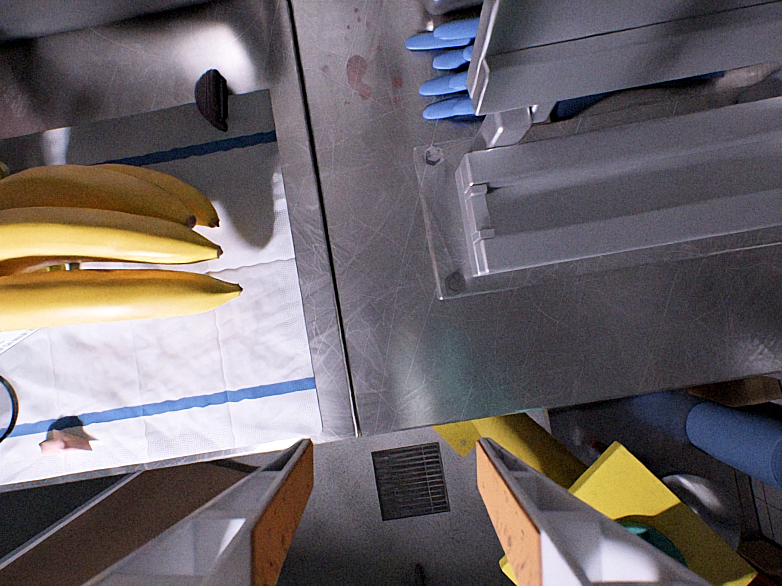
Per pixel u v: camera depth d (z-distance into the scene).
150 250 0.162
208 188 0.235
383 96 0.233
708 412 0.841
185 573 0.055
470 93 0.158
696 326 0.219
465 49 0.221
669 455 0.882
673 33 0.132
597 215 0.196
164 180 0.205
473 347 0.224
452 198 0.216
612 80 0.148
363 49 0.235
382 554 1.100
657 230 0.179
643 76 0.149
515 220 0.198
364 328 0.228
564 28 0.131
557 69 0.137
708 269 0.220
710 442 0.814
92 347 0.234
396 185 0.230
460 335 0.225
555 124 0.215
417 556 1.095
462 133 0.230
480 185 0.184
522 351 0.223
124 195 0.172
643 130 0.181
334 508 1.111
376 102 0.233
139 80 0.241
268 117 0.235
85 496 1.146
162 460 0.230
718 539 0.310
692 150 0.187
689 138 0.180
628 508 0.315
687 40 0.133
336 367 0.227
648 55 0.137
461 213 0.216
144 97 0.240
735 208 0.178
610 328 0.221
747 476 0.872
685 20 0.133
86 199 0.170
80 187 0.166
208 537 0.057
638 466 0.316
